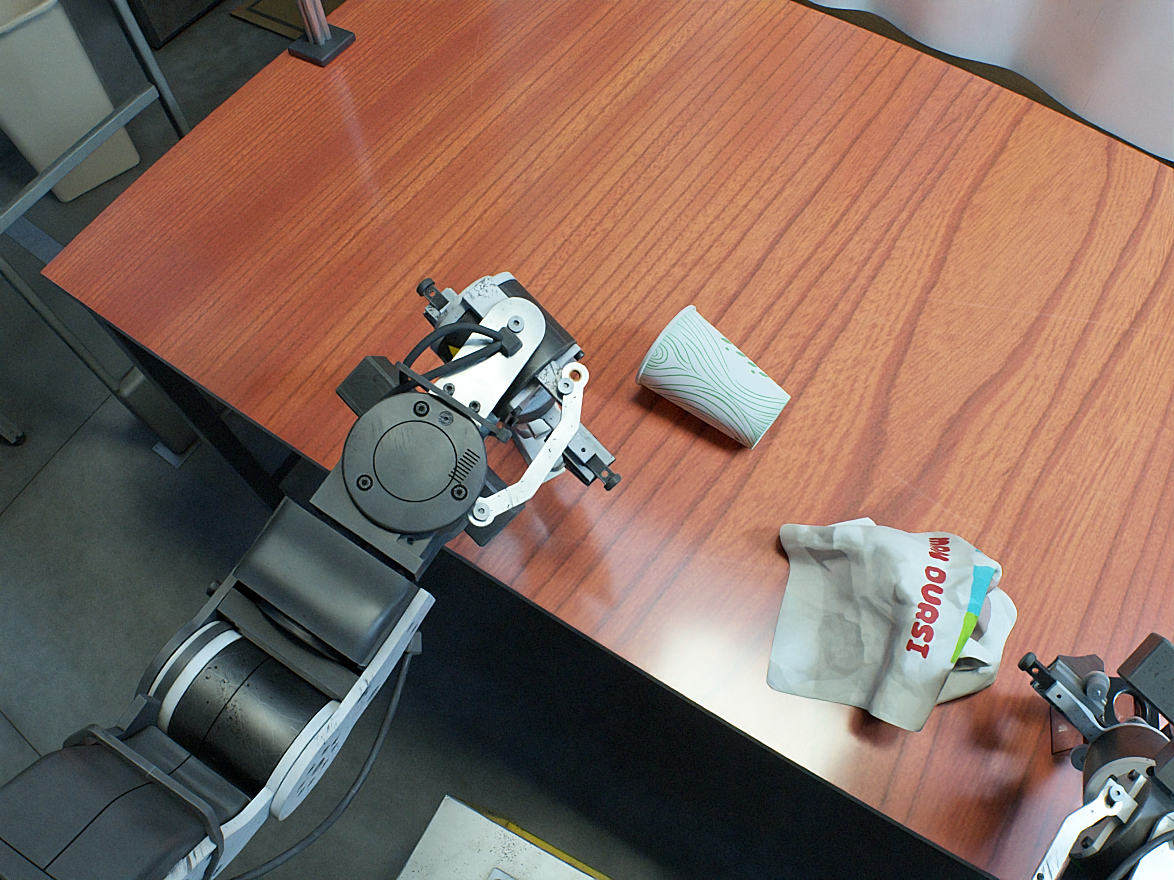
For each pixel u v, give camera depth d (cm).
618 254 78.5
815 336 73.9
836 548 60.6
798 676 59.9
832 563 61.6
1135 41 76.3
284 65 93.1
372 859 123.0
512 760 129.8
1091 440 68.5
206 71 208.4
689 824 124.7
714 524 66.0
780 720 59.0
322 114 88.7
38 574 145.1
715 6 96.0
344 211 81.9
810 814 124.8
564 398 39.7
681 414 70.5
